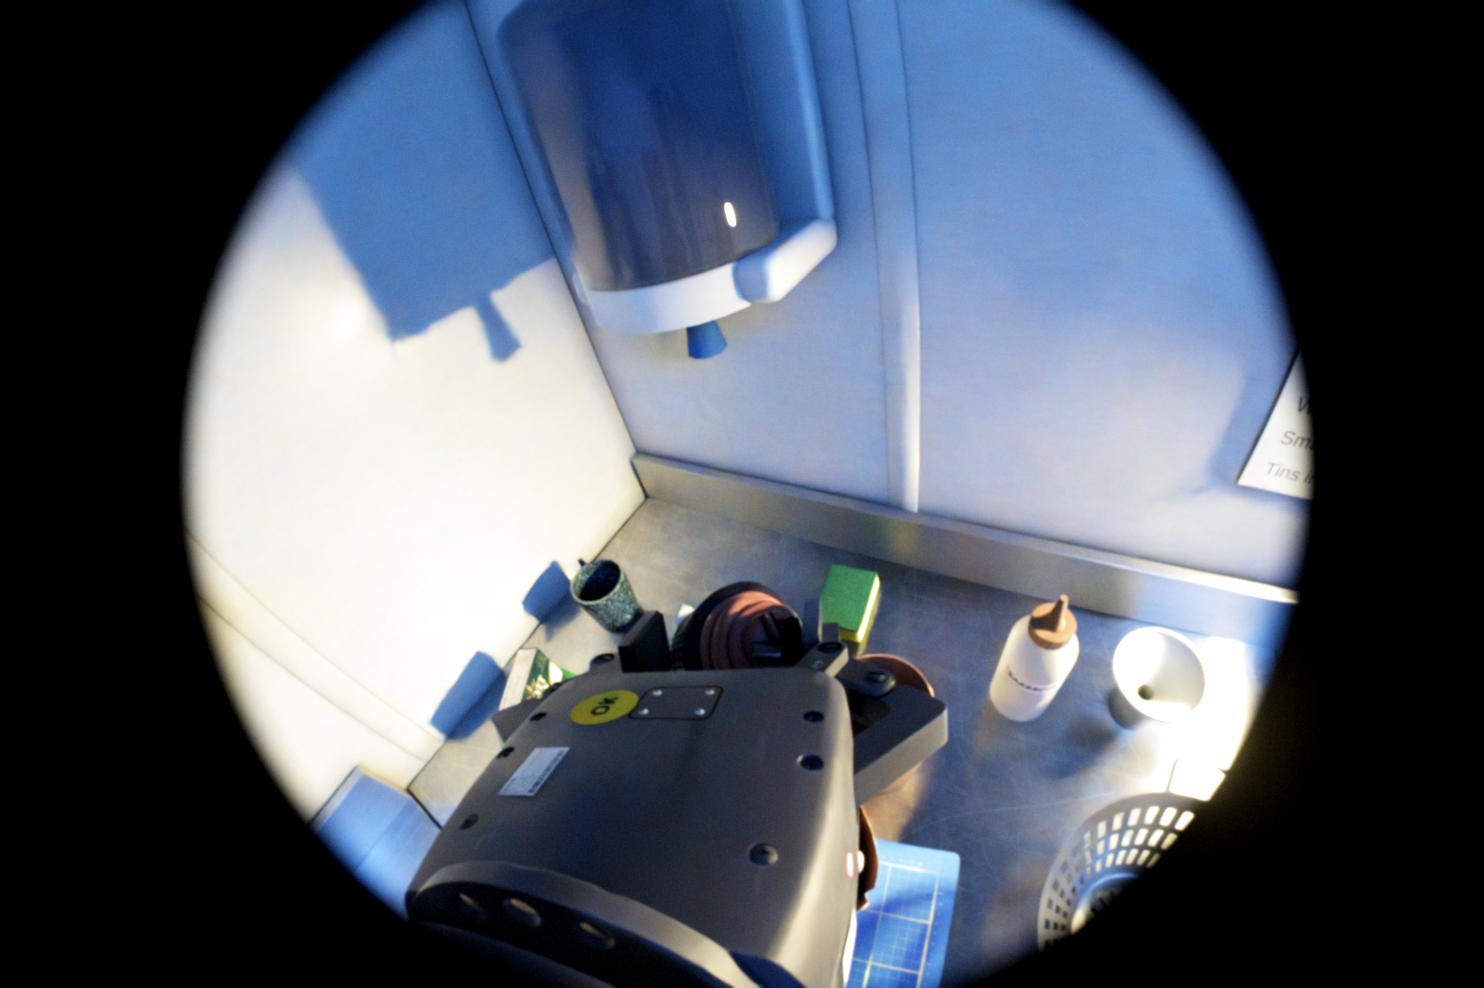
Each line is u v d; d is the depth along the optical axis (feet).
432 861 0.257
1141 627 1.797
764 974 0.194
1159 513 1.571
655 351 2.364
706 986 0.181
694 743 0.368
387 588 1.793
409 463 1.819
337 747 1.610
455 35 1.516
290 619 1.446
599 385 2.672
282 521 1.402
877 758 0.396
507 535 2.304
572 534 2.682
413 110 1.491
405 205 1.583
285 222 1.231
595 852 0.257
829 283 1.696
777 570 2.511
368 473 1.673
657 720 0.407
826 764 0.339
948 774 1.600
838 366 1.912
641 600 2.537
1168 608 1.699
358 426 1.612
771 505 2.573
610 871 0.242
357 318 1.533
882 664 1.549
